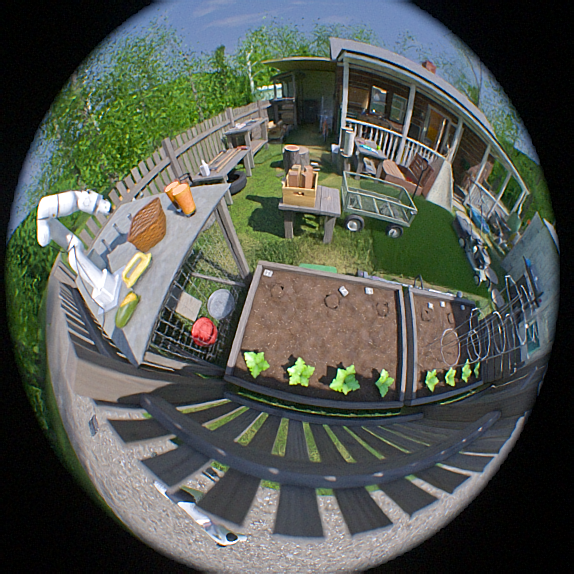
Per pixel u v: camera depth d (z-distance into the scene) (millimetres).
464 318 807
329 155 3138
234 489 139
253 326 1004
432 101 1693
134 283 462
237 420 537
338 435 541
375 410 953
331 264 1635
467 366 569
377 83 2253
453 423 287
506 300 920
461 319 814
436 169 1906
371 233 1805
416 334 825
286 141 3797
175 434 235
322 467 226
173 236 592
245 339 967
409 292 984
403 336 838
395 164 2641
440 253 1549
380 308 982
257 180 2696
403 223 1507
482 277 1183
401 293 987
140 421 196
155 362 435
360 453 335
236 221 2145
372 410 958
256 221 2105
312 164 2936
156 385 345
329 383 799
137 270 473
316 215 2089
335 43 1982
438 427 350
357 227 1776
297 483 183
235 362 898
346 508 94
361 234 1789
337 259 1678
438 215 1914
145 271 512
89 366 134
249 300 1058
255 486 164
